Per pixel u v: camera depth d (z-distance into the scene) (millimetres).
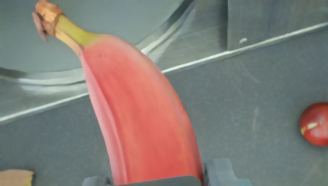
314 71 516
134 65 230
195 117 511
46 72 513
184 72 530
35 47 522
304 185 478
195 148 227
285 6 463
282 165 486
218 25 529
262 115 505
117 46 236
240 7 444
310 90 510
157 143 221
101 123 237
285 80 516
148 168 220
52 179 503
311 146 490
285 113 504
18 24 533
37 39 525
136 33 516
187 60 519
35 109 517
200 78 526
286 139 495
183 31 531
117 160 226
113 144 227
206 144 501
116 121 222
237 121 506
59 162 509
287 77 517
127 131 221
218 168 225
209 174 221
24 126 526
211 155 496
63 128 521
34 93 522
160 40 520
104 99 227
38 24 253
